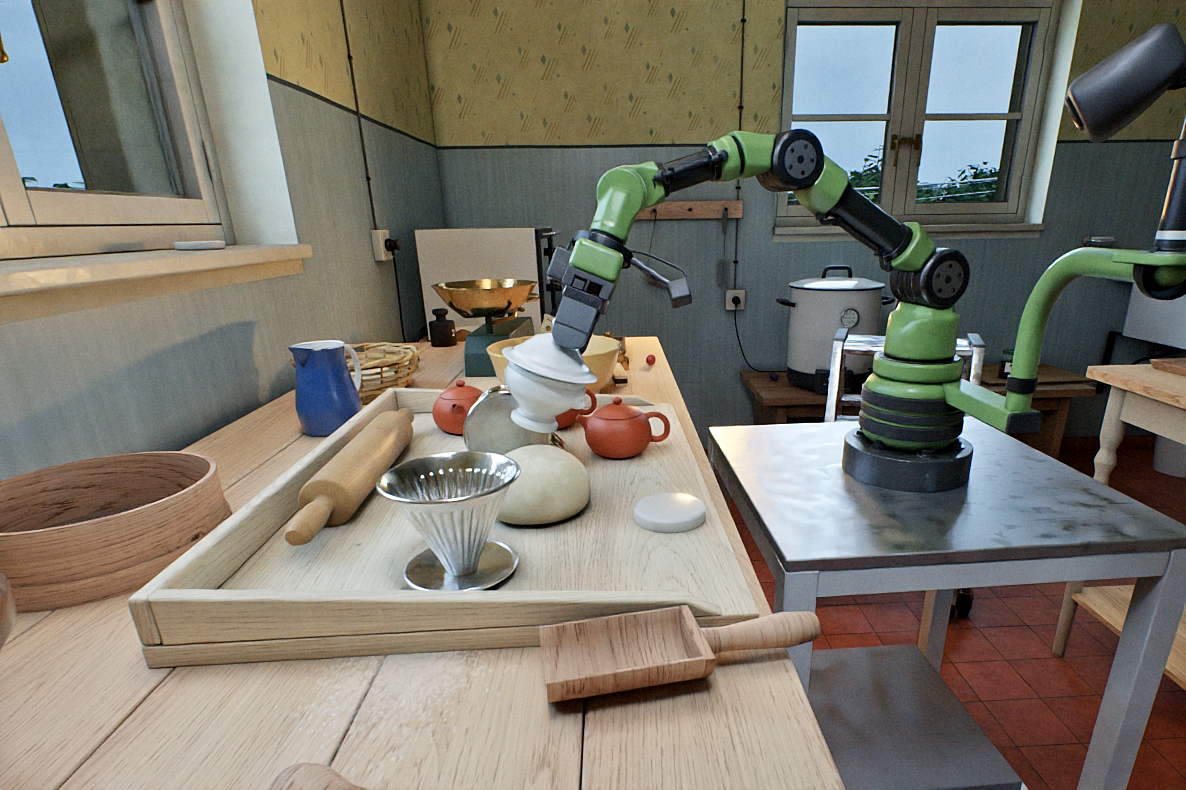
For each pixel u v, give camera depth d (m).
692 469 0.840
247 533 0.627
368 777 0.405
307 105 1.517
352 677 0.495
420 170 2.421
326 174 1.608
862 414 0.956
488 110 2.626
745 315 2.972
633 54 2.587
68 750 0.430
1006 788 0.991
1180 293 0.524
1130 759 0.884
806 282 2.579
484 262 2.102
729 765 0.410
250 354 1.244
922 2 2.695
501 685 0.484
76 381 0.839
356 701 0.470
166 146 1.267
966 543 0.758
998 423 0.761
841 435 1.139
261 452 0.989
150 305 0.978
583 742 0.451
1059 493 0.890
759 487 0.924
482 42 2.543
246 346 1.231
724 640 0.488
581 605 0.517
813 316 2.542
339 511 0.686
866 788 0.981
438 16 2.505
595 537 0.664
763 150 0.742
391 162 2.097
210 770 0.412
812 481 0.942
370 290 1.876
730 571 0.596
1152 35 0.455
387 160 2.060
